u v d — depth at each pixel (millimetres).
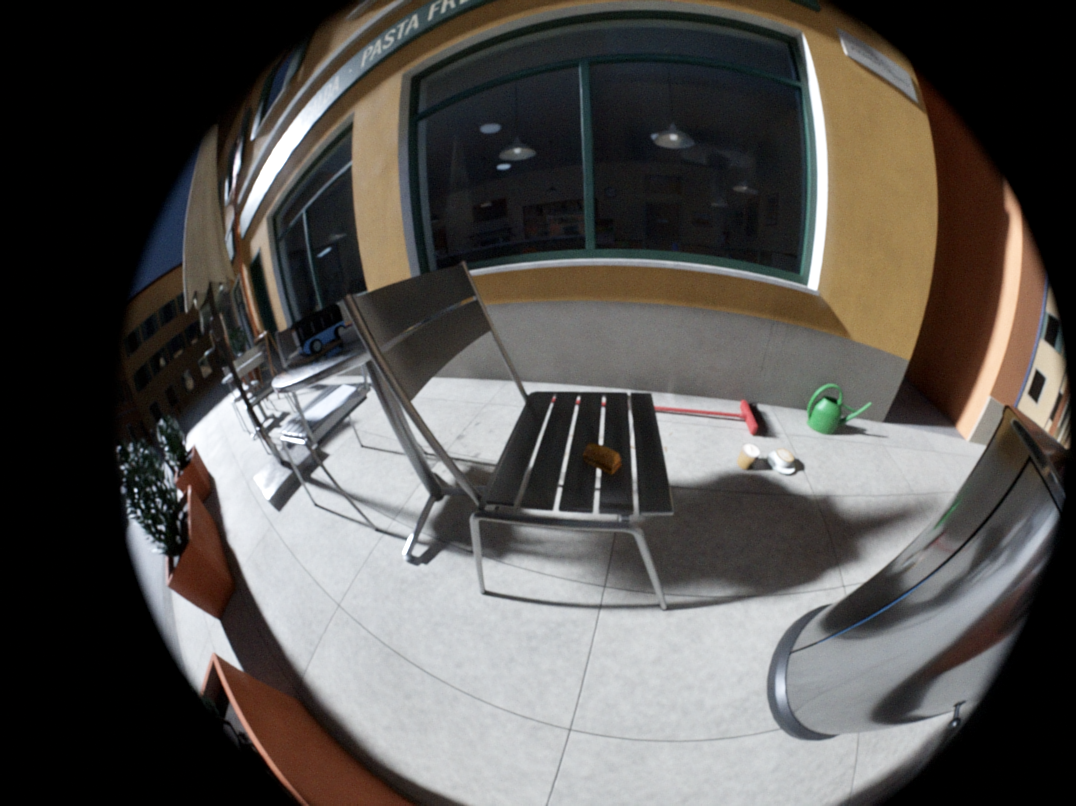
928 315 1432
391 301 346
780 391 1438
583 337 1548
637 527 437
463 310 549
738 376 1463
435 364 446
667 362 1525
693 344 1425
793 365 1322
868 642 194
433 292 457
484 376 1867
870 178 503
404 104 679
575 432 617
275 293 1770
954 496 154
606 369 1640
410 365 379
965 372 925
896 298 826
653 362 1546
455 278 525
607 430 620
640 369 1591
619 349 1546
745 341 1333
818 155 619
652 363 1551
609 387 1710
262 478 882
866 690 130
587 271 1315
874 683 123
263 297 2041
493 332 657
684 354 1472
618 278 1305
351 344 437
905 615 145
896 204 498
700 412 1409
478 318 601
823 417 1209
